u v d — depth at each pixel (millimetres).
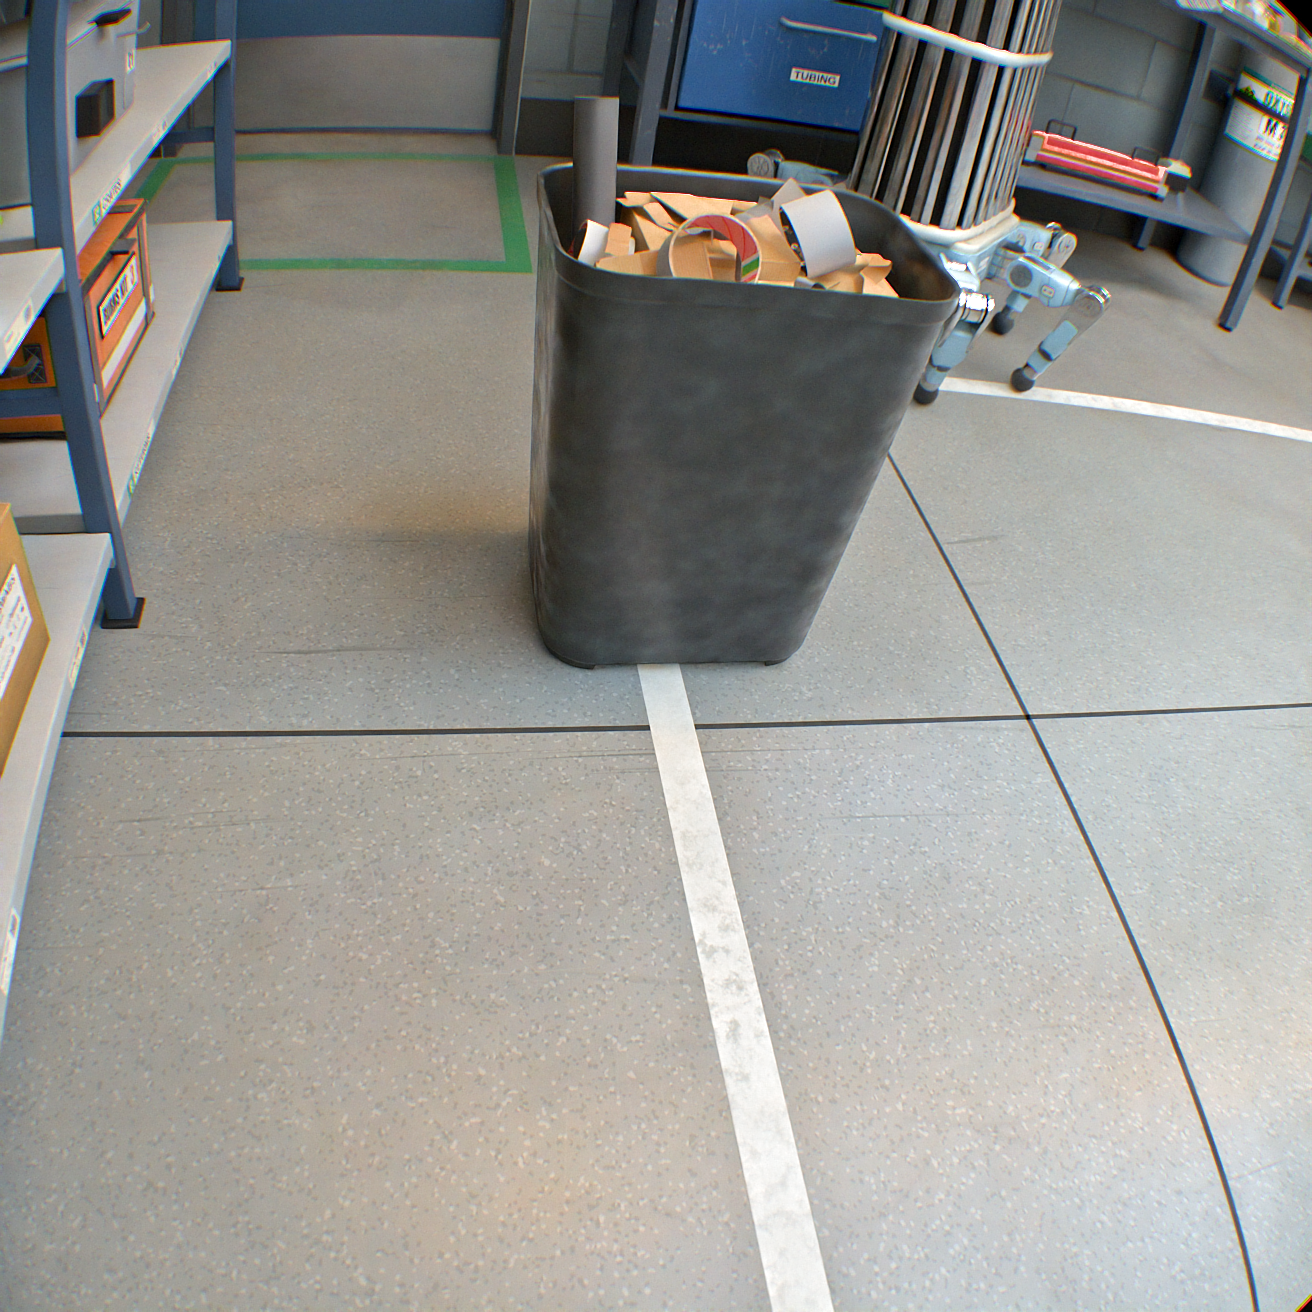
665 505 1034
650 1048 892
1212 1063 931
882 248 1077
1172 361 2162
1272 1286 737
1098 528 1589
